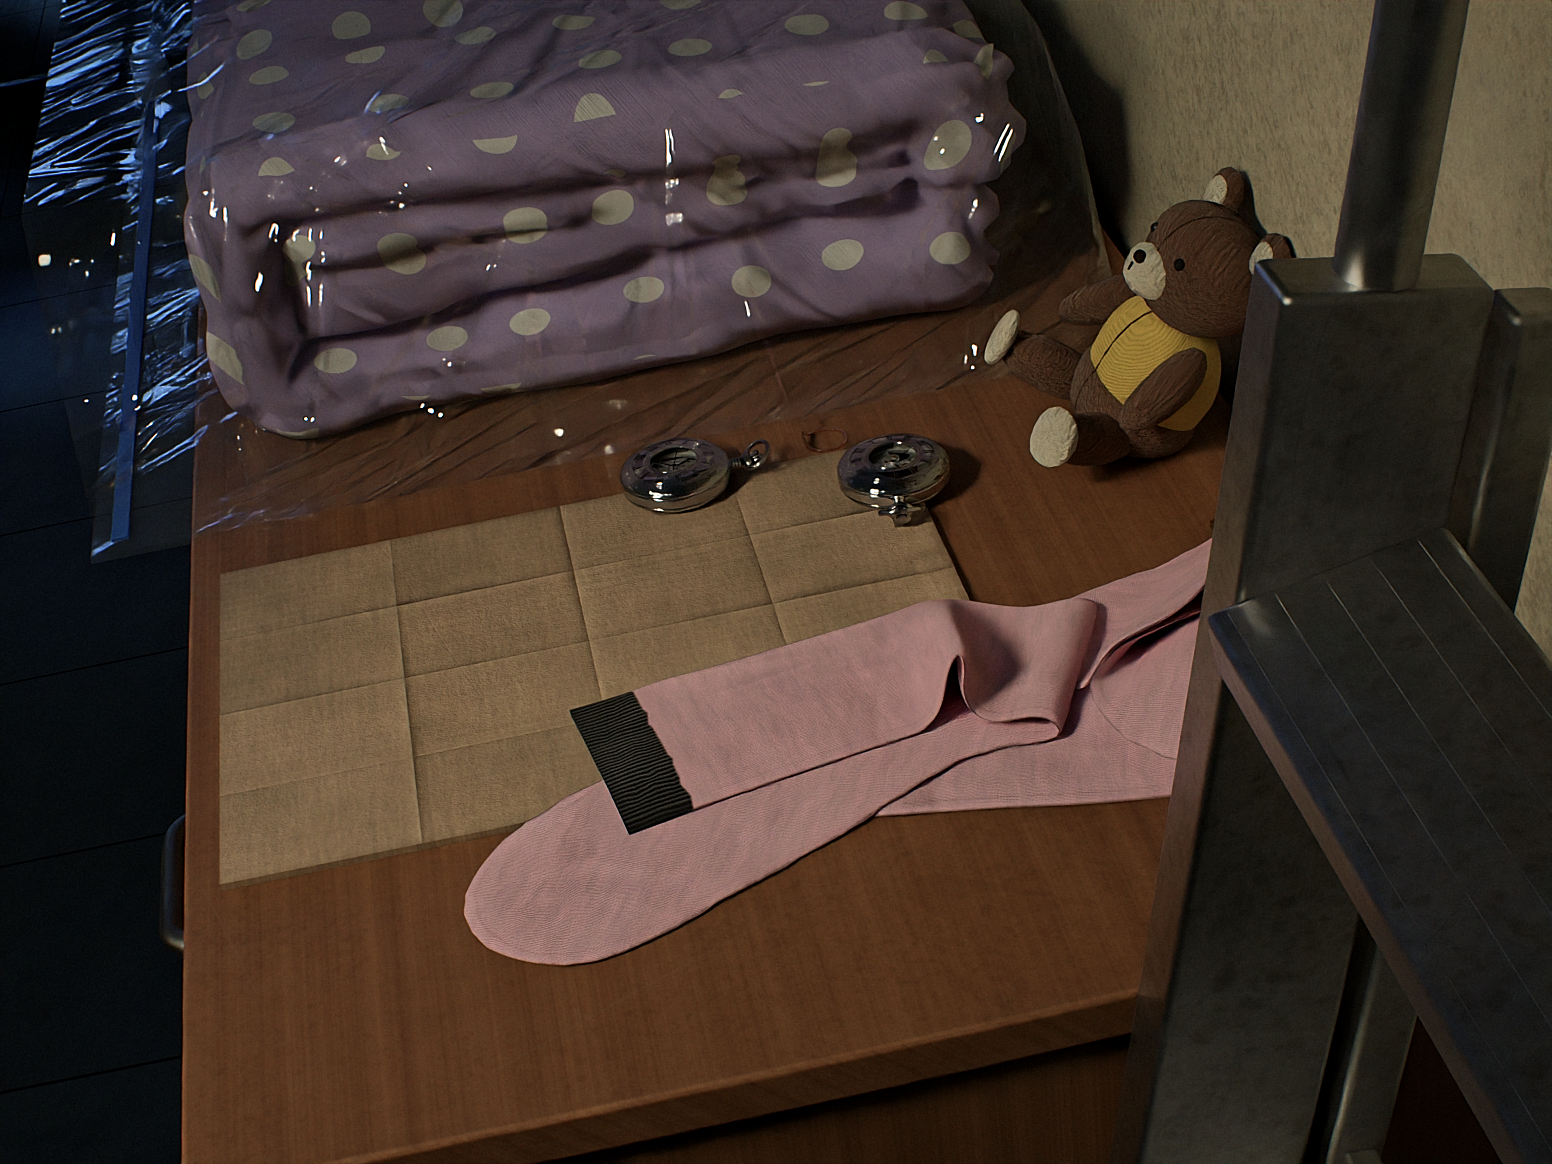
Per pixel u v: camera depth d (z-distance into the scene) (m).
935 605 0.937
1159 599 0.939
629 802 0.880
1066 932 0.808
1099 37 1.200
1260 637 0.652
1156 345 1.009
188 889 0.878
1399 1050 0.771
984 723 0.894
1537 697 0.600
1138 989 0.783
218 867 0.887
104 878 2.170
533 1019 0.803
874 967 0.805
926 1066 0.782
